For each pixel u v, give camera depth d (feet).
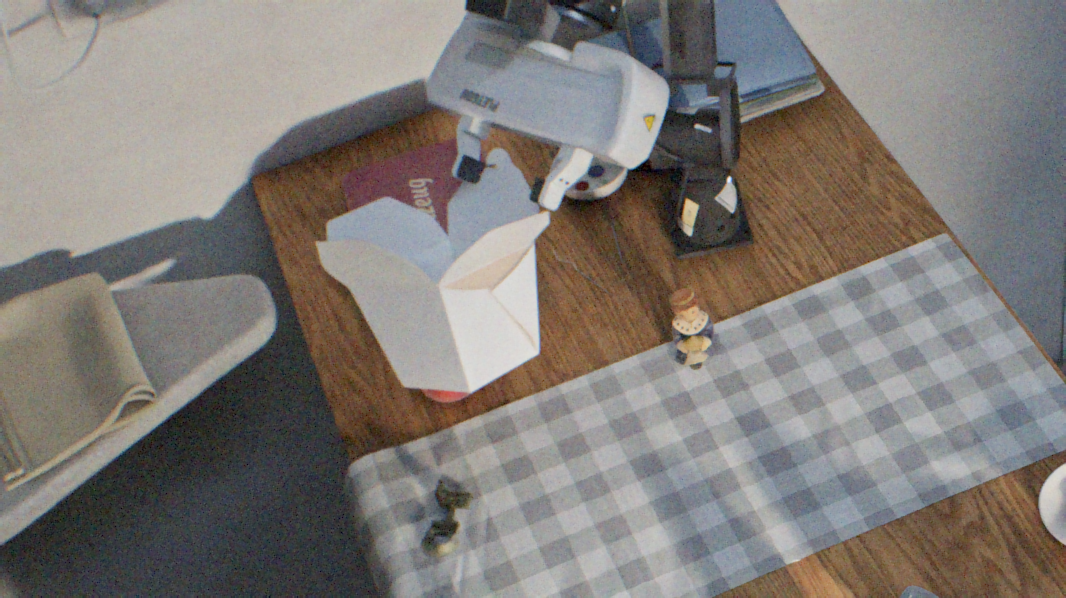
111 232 5.733
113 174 5.571
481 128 4.027
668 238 5.638
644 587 4.765
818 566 4.814
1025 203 8.177
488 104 3.951
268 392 6.663
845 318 5.399
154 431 6.486
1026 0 7.201
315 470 7.107
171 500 6.791
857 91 7.116
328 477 7.176
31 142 5.302
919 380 5.237
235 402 6.607
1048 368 5.266
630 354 5.315
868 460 5.044
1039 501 4.852
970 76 7.375
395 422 5.149
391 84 5.931
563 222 5.694
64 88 5.231
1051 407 5.169
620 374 5.259
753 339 5.346
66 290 5.450
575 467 5.031
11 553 6.515
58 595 6.816
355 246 3.643
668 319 5.407
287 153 5.906
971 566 4.813
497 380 5.253
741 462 5.041
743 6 6.135
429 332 3.811
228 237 6.028
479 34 3.998
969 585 4.773
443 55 4.032
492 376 3.922
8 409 5.179
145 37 5.267
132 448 6.485
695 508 4.936
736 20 6.087
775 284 5.500
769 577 4.791
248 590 7.410
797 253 5.588
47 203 5.503
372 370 5.284
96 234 5.704
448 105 4.002
